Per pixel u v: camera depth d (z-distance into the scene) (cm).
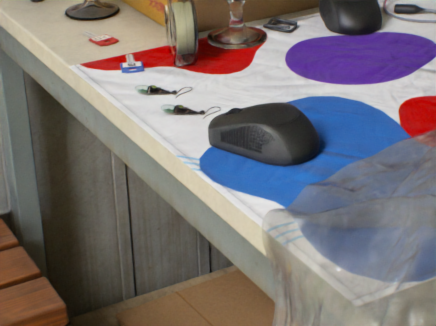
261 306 162.7
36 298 128.0
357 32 117.8
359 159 89.4
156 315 161.5
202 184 87.9
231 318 160.1
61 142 163.7
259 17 124.8
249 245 87.1
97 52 116.5
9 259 136.6
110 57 114.5
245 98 102.6
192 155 91.3
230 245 90.6
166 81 107.4
